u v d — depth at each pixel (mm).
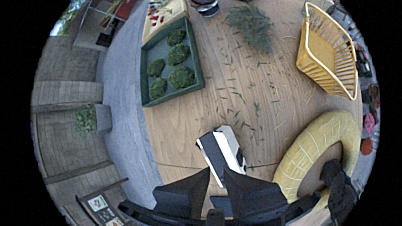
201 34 206
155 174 1570
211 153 155
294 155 118
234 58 185
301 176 102
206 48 206
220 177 152
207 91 213
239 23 138
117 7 1368
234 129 197
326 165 98
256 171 183
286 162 128
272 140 169
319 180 108
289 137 154
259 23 130
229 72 192
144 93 266
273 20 134
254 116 181
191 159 242
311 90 126
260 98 174
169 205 52
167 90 252
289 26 120
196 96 224
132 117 1685
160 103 269
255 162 183
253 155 185
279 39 140
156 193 52
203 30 204
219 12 181
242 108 189
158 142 285
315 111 125
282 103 157
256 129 181
